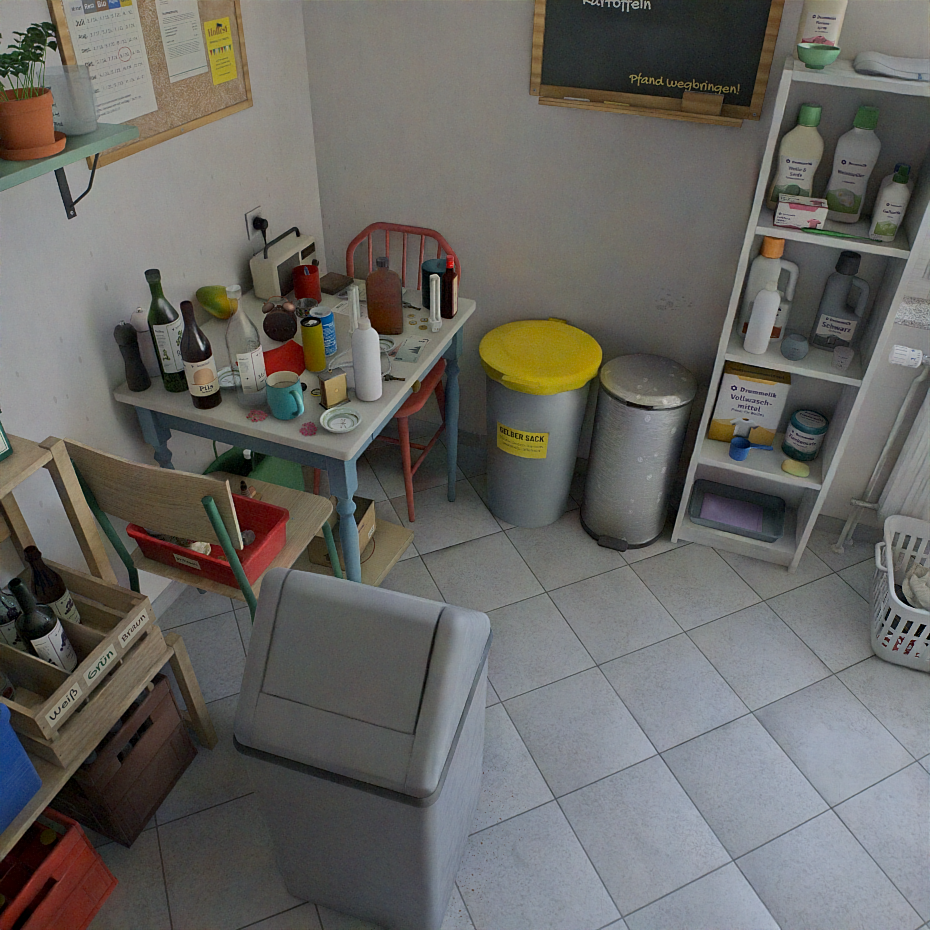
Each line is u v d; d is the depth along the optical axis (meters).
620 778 1.846
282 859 1.486
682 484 2.650
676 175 2.070
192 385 1.728
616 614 2.262
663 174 2.081
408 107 2.239
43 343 1.617
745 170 1.995
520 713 1.992
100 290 1.735
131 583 1.812
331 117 2.347
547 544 2.496
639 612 2.268
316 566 2.352
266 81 2.113
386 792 1.167
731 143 1.969
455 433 2.471
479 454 2.875
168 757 1.760
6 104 1.249
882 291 1.960
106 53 1.562
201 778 1.834
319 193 2.523
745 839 1.721
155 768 1.718
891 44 1.707
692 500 2.488
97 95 1.569
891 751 1.896
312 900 1.582
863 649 2.156
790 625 2.228
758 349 2.040
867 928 1.559
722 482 2.573
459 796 1.443
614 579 2.374
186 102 1.825
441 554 2.456
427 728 1.144
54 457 1.375
